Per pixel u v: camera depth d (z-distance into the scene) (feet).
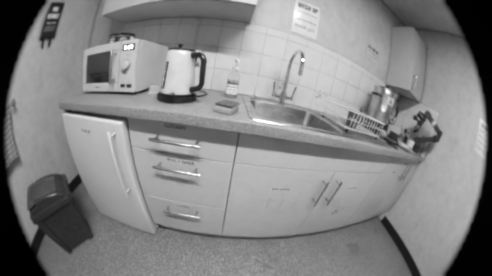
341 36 2.808
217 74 3.130
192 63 1.742
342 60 3.079
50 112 1.332
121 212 2.140
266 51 2.976
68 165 2.168
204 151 1.789
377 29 2.574
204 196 2.115
